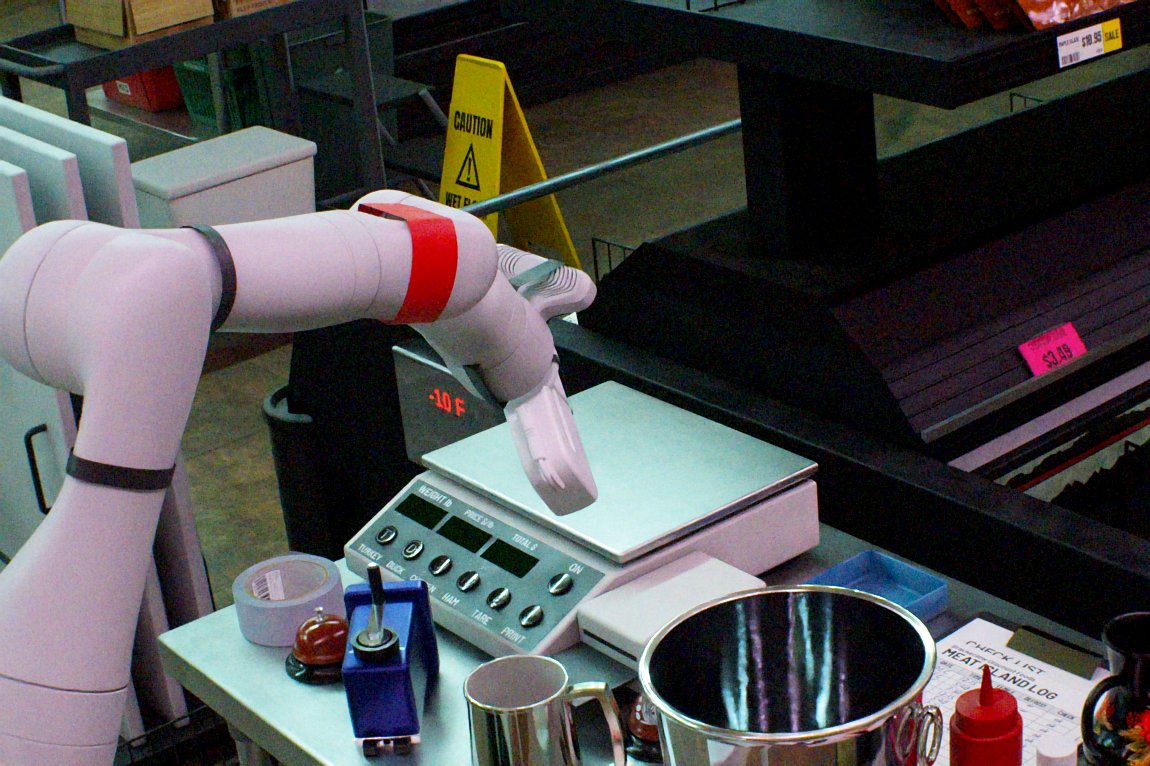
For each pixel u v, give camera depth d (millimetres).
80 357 1042
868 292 2290
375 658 1815
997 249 2398
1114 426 2591
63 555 1049
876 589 2018
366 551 2109
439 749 1836
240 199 5045
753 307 2360
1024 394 2285
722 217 2538
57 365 1058
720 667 1562
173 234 1173
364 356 3010
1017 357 2315
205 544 4198
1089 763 1637
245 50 6472
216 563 4115
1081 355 2342
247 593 2046
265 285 1198
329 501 3260
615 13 2357
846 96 2372
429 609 1920
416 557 2068
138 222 3139
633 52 7221
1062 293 2387
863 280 2298
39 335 1054
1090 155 2639
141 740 3383
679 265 2444
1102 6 2129
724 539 2004
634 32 2341
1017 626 1923
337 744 1858
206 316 1087
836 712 1577
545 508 2025
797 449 2281
